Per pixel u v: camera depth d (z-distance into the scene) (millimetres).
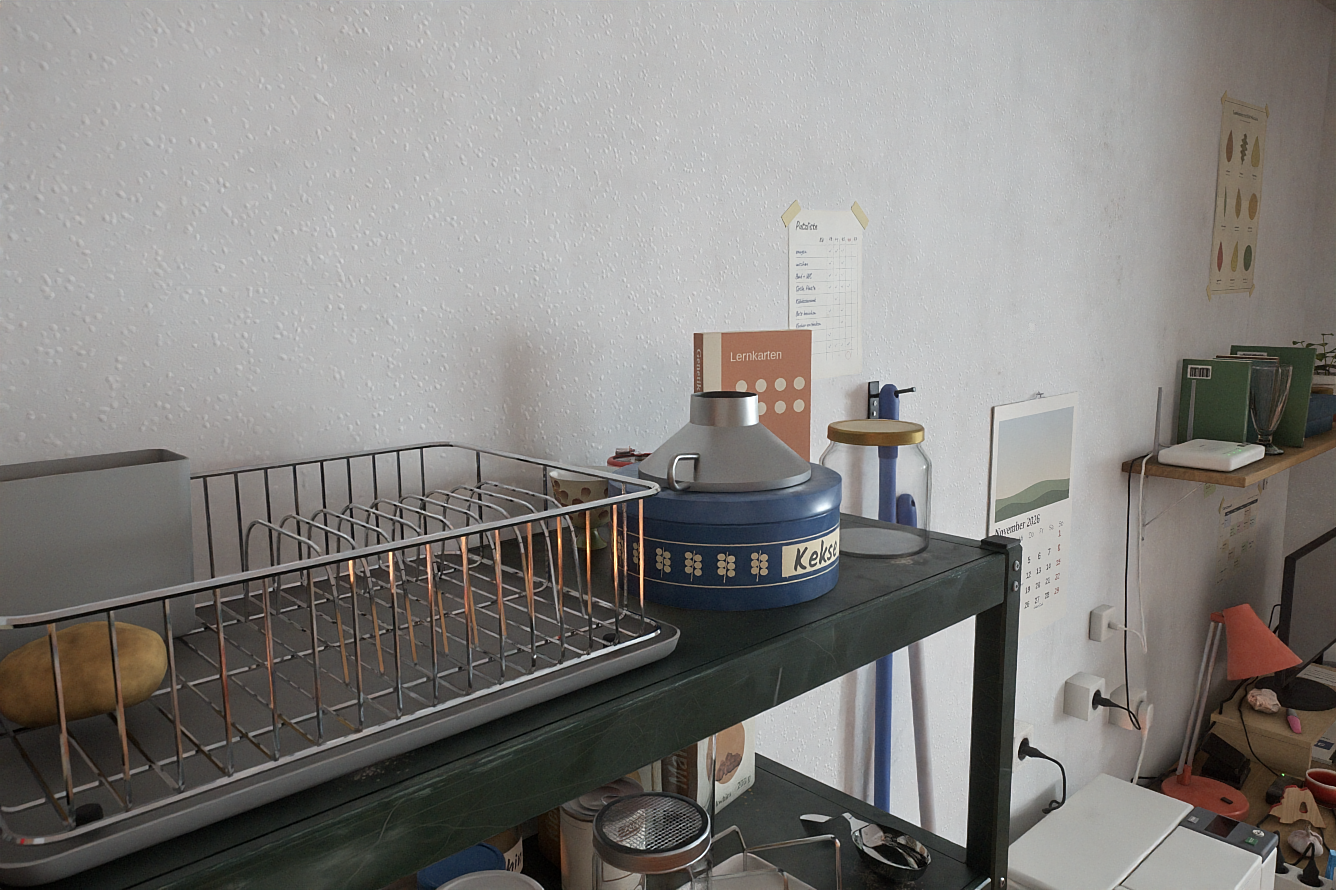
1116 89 1740
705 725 613
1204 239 2111
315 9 763
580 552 880
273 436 776
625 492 656
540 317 940
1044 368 1670
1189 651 2336
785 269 1179
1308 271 2658
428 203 847
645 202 1016
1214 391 2027
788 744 1287
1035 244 1600
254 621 702
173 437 726
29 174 648
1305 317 2676
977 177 1455
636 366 1032
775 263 1166
